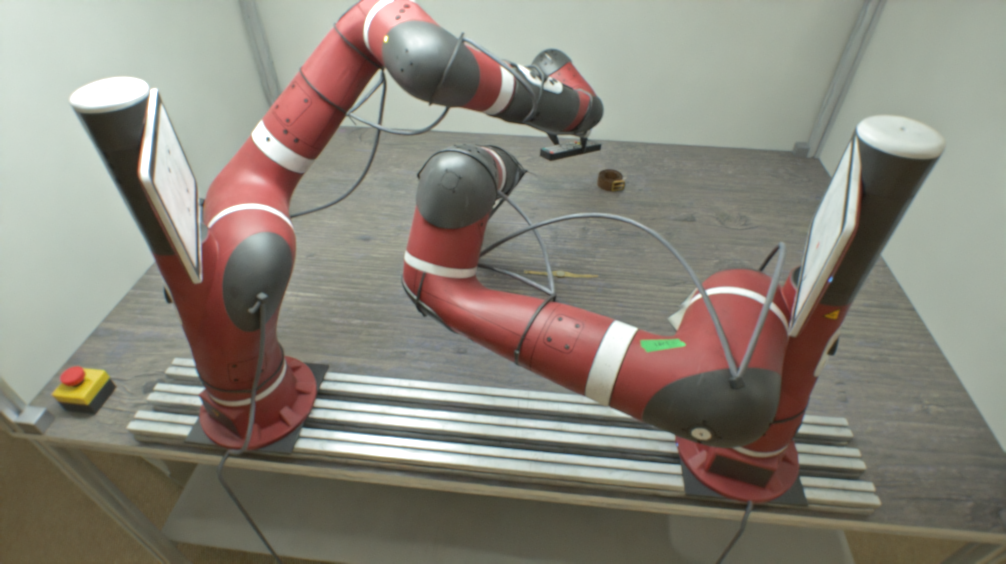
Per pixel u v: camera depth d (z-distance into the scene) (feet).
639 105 5.902
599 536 4.833
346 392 3.458
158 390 3.442
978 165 3.665
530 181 5.548
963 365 3.672
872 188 1.853
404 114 6.267
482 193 2.343
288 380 3.234
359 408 3.350
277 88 6.159
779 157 5.954
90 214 3.887
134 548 5.433
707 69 5.569
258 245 2.612
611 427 3.263
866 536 5.565
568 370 2.185
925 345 3.927
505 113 2.907
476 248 2.460
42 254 3.528
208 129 5.166
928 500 3.055
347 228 4.940
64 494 5.842
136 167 2.121
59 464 3.679
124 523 4.323
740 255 4.685
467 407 3.454
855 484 2.991
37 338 3.535
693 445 3.114
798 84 5.567
